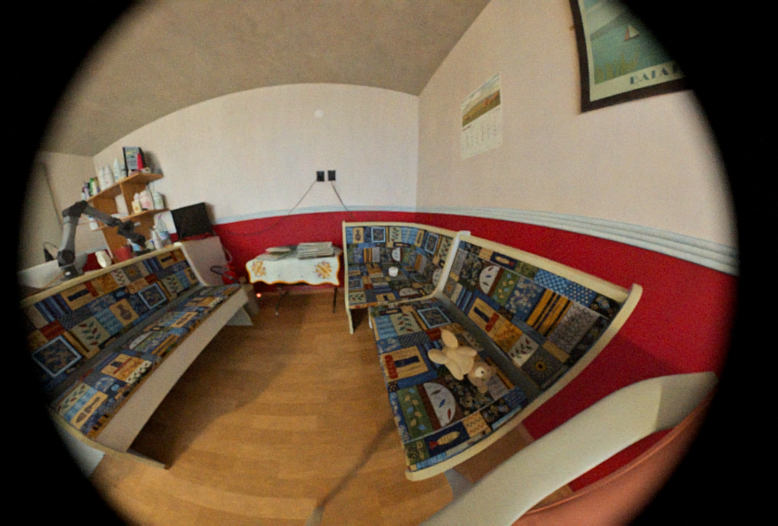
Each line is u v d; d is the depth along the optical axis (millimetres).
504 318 393
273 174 1025
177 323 396
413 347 459
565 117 193
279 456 307
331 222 1325
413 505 196
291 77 652
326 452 358
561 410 231
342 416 509
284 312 1211
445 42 404
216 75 394
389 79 779
